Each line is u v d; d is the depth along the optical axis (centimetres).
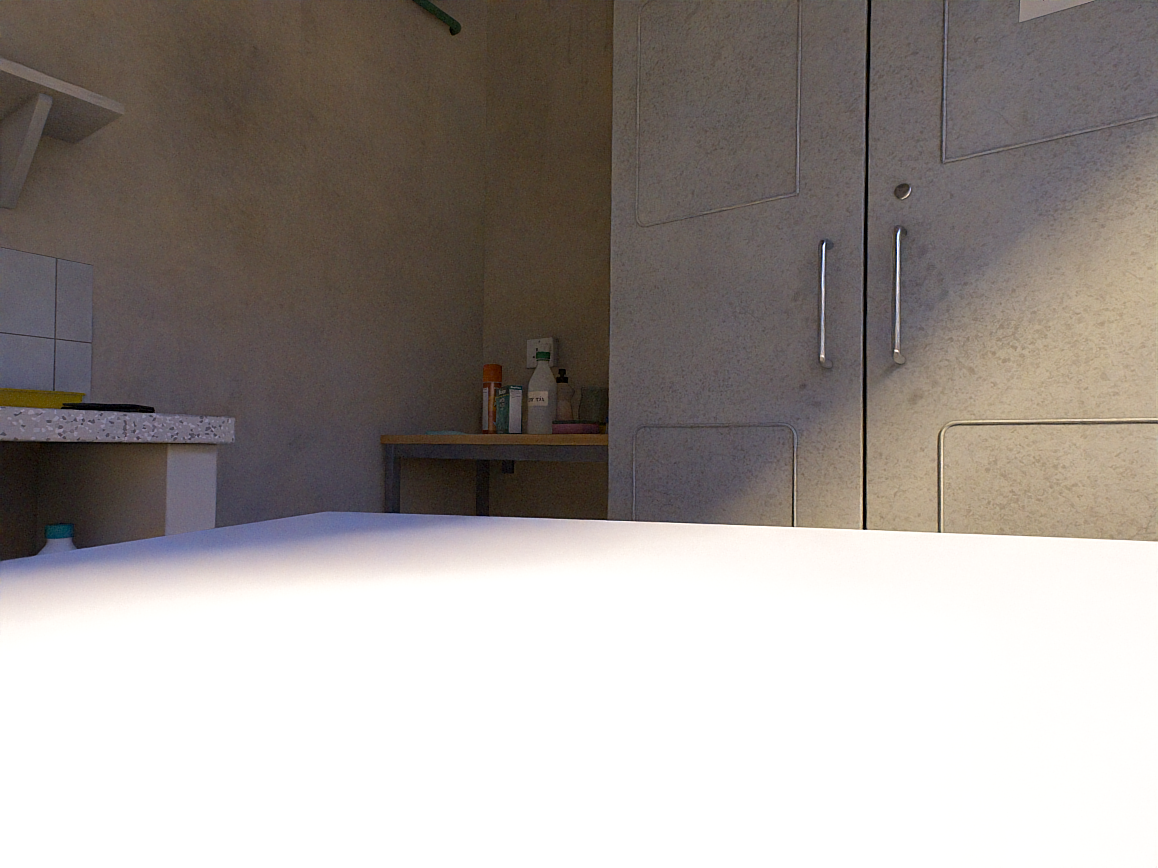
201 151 152.8
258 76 163.4
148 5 144.9
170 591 32.1
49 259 130.1
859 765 15.1
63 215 132.6
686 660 22.2
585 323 199.8
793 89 109.9
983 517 93.4
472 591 32.5
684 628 26.2
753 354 112.5
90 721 17.1
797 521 107.7
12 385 125.6
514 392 167.7
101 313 137.3
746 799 13.5
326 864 11.3
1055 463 89.0
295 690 19.2
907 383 99.1
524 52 216.0
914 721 17.6
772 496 110.1
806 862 11.5
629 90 127.8
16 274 126.2
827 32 107.1
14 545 126.4
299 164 171.5
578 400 200.6
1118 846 12.3
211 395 154.0
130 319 141.3
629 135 127.5
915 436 98.4
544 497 207.1
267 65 165.3
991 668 22.1
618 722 17.2
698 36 119.9
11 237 126.4
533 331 211.2
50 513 123.8
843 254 104.7
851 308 103.8
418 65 202.4
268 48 165.5
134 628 25.7
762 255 112.1
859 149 103.9
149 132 144.6
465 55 217.8
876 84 102.8
